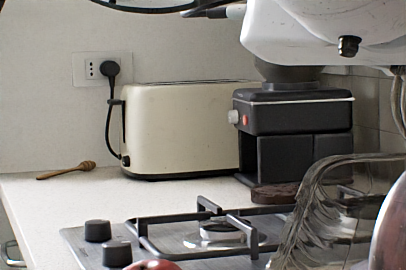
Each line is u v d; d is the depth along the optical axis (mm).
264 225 1152
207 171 1556
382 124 1458
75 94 1693
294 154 1403
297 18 434
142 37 1713
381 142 1466
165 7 416
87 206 1334
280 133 1396
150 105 1517
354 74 1543
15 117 1667
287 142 1398
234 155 1569
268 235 1096
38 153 1689
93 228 1083
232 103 1557
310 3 402
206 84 1549
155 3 413
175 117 1526
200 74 1756
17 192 1467
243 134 1504
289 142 1398
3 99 1656
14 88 1659
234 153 1569
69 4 1666
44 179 1591
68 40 1675
